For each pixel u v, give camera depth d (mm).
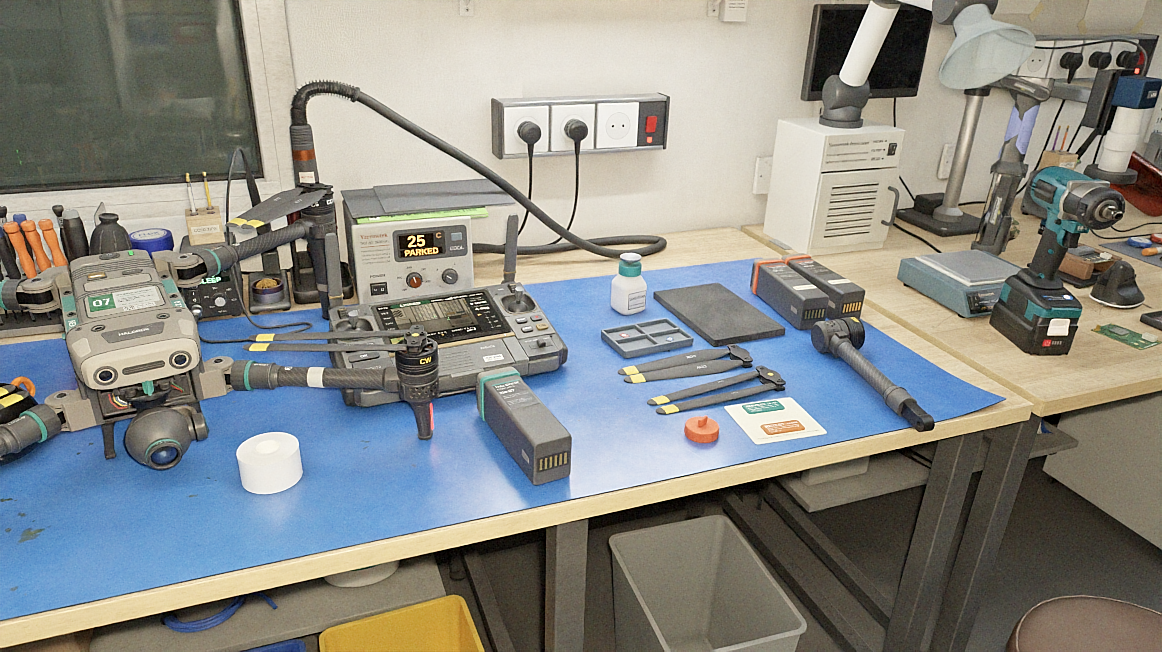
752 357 1172
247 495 849
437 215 1299
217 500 840
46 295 919
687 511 1991
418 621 1471
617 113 1484
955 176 1733
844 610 1748
